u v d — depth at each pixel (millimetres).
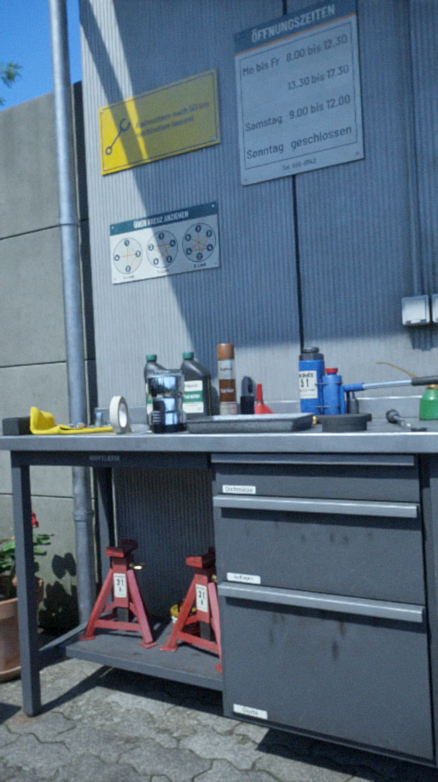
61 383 2281
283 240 1807
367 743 1240
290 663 1318
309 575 1292
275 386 1831
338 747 1496
